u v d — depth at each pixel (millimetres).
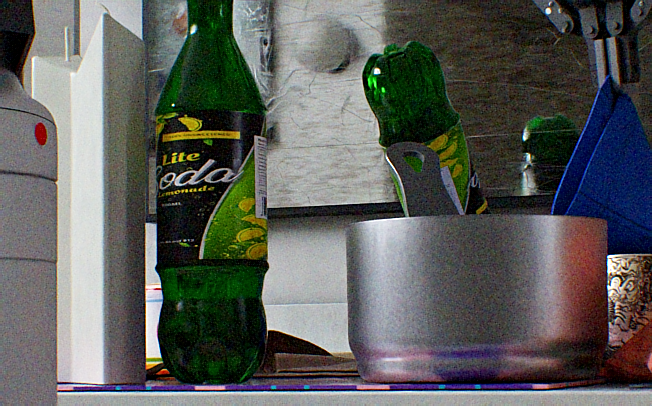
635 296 1001
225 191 900
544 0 1130
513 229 816
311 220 1524
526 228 817
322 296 1514
